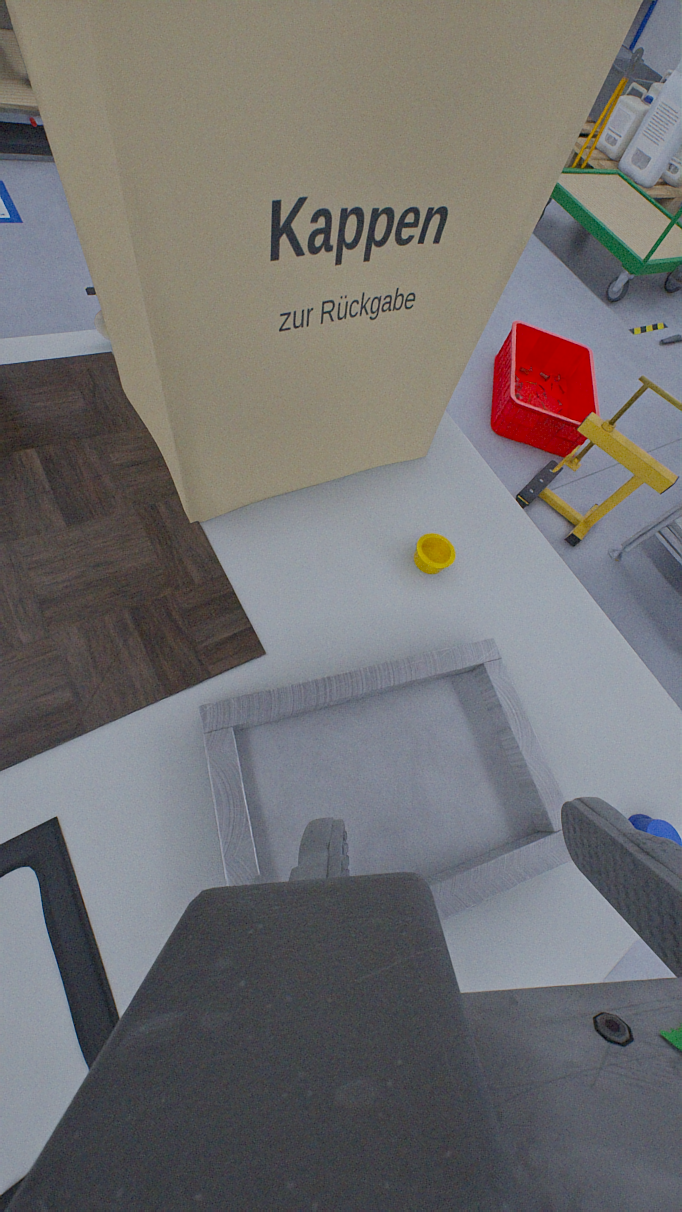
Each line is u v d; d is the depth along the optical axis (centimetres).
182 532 29.8
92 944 20.0
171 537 29.5
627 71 241.1
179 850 22.3
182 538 29.6
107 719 23.9
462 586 33.6
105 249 23.5
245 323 20.3
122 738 23.9
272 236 18.0
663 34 474.1
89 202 22.0
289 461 31.2
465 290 25.6
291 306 21.0
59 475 29.6
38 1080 18.0
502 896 24.9
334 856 11.7
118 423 32.5
